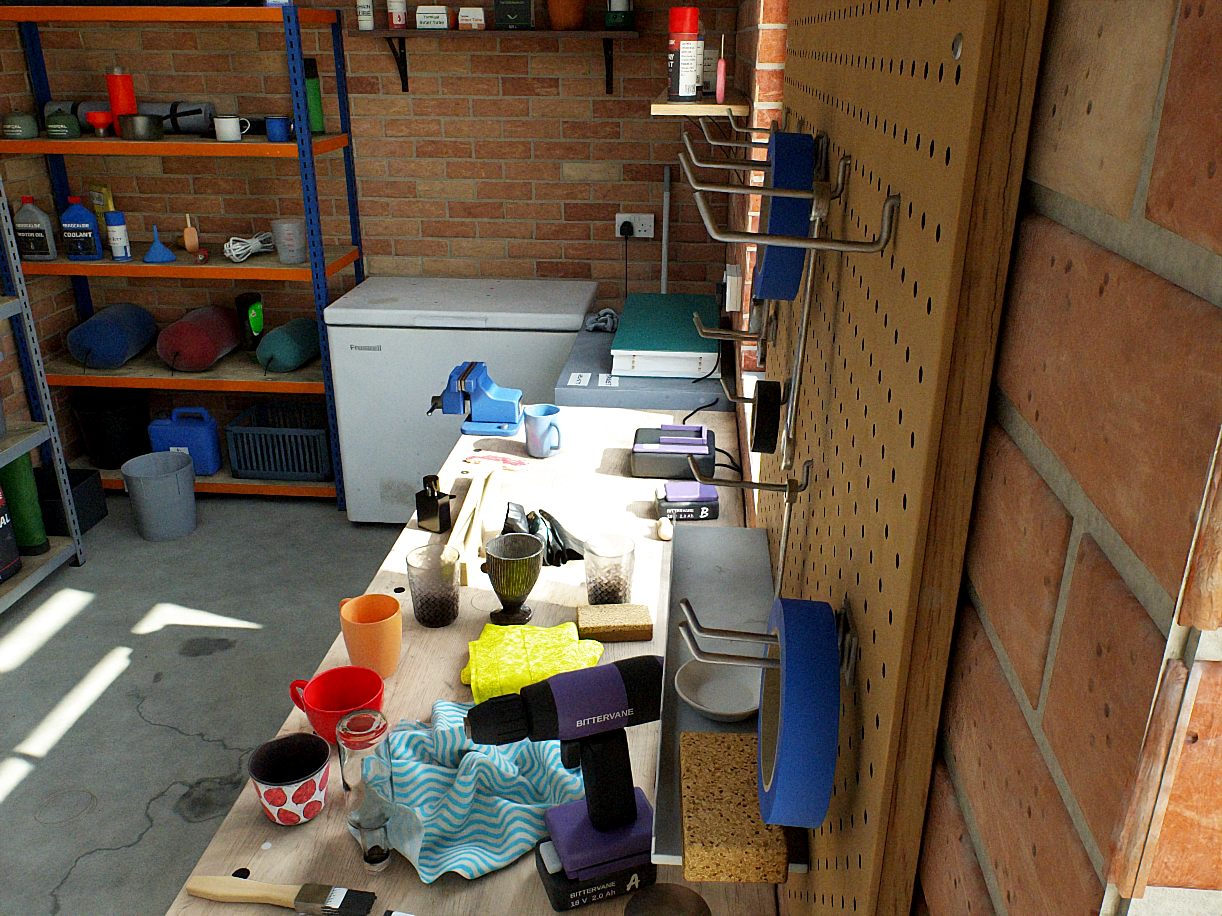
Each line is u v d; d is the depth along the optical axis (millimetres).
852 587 497
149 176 3939
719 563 985
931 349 349
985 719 358
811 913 605
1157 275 240
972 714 374
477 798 1141
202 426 3903
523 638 1431
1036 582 308
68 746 2609
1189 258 226
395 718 1315
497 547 1515
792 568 784
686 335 2680
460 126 3770
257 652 3013
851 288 534
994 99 317
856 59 544
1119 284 254
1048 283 305
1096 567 264
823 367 638
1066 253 291
